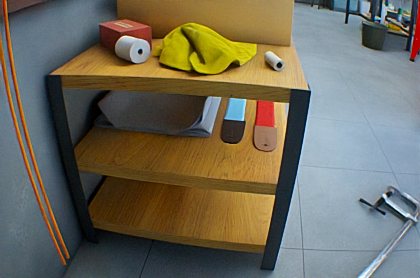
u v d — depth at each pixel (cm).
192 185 67.3
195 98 92.4
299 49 255.5
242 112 90.4
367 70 220.4
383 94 180.9
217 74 58.2
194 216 81.3
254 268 77.6
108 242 83.5
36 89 58.2
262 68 61.9
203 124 79.5
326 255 80.3
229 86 55.6
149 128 80.1
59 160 69.8
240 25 76.8
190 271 76.7
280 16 74.2
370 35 276.4
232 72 59.3
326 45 275.5
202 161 70.4
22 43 51.3
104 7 82.3
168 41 64.6
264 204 85.4
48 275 64.4
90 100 82.7
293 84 55.2
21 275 53.9
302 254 81.1
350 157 121.2
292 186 63.3
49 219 66.0
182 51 62.1
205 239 74.9
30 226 58.5
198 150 74.0
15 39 49.0
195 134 78.7
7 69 48.3
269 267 76.4
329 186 106.0
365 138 134.2
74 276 72.3
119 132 80.3
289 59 68.0
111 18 88.0
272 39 77.4
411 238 82.4
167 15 77.8
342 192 103.0
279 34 76.5
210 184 66.5
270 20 75.1
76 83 59.7
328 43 283.2
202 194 88.7
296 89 53.5
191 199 86.9
